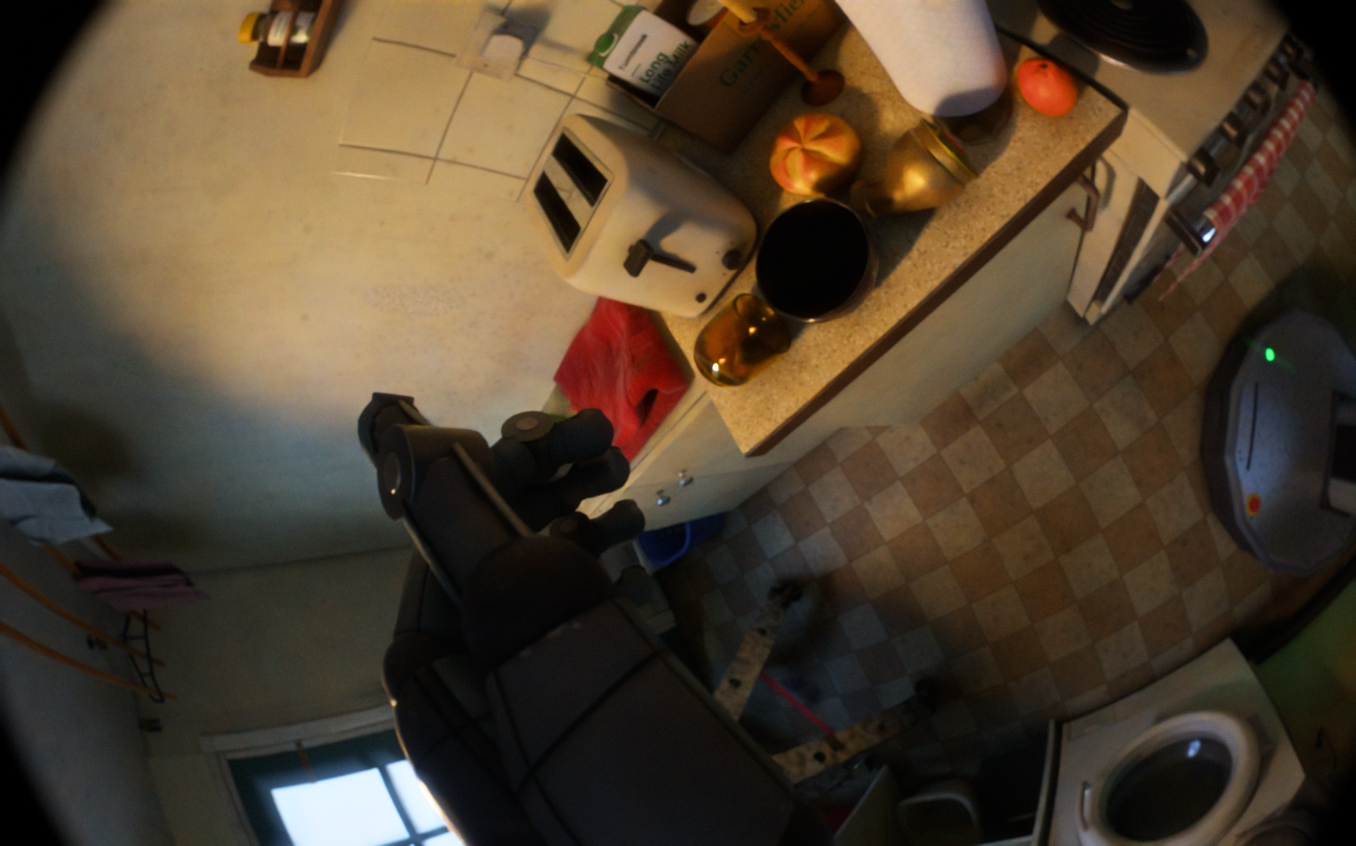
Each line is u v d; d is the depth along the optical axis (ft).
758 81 1.235
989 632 3.265
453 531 0.214
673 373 2.316
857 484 4.287
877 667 4.133
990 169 0.867
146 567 1.225
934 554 3.706
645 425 2.541
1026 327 2.496
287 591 3.296
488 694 0.169
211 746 1.650
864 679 4.243
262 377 1.766
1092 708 2.361
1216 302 1.487
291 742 2.445
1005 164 0.829
